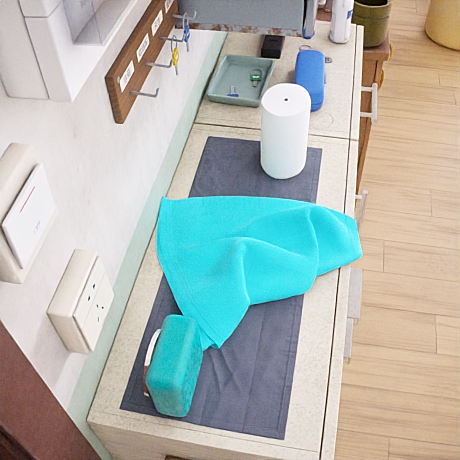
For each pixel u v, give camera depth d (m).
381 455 1.549
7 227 0.408
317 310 0.784
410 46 2.921
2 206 0.410
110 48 0.624
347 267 0.832
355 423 1.617
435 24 2.853
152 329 0.774
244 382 0.716
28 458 0.543
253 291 0.780
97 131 0.622
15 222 0.419
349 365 1.741
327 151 0.998
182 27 0.859
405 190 2.224
